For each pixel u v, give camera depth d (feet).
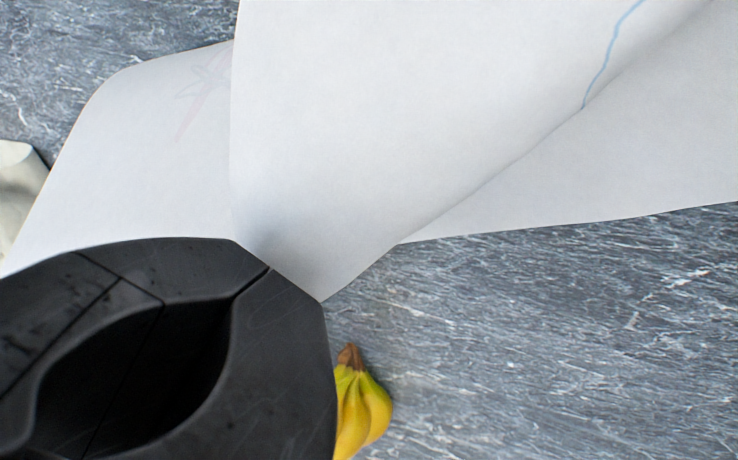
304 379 0.391
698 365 0.952
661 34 0.393
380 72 0.432
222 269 0.449
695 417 1.039
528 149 0.471
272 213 0.497
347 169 0.460
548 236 0.907
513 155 0.467
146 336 0.389
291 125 0.473
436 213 0.499
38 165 1.408
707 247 0.798
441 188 0.474
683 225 0.792
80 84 1.170
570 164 0.796
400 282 1.150
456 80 0.419
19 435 0.268
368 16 0.428
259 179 0.500
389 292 1.188
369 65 0.434
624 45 0.391
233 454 0.314
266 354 0.390
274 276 0.487
